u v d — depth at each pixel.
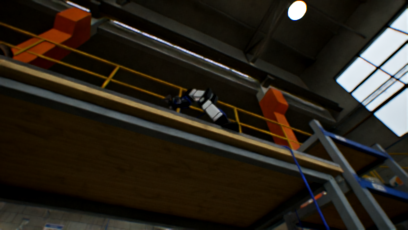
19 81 0.560
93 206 1.000
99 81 6.685
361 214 1.107
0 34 5.657
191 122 0.682
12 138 0.713
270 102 6.026
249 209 1.096
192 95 1.255
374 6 8.061
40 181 0.899
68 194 0.977
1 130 0.686
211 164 0.821
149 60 6.212
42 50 3.550
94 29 5.414
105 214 0.996
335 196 0.800
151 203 1.042
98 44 5.866
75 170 0.845
